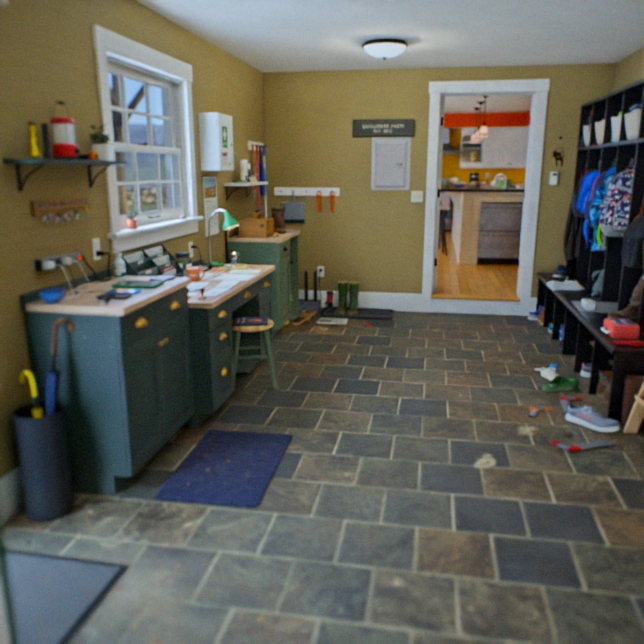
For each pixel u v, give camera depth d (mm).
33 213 2789
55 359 2779
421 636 2029
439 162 6446
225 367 3783
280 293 5472
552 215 6208
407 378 4535
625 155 4669
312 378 4530
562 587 2268
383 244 6568
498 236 8626
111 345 2713
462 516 2728
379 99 6225
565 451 3364
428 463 3222
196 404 3611
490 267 8512
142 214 3956
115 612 2138
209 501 2837
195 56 4585
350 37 4677
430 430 3629
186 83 4399
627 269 4419
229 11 3908
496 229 8608
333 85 6269
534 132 6034
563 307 5472
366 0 3652
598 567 2380
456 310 6596
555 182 6105
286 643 1999
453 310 6602
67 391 2809
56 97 2938
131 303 2755
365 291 6724
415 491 2941
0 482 2640
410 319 6316
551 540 2557
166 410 3214
